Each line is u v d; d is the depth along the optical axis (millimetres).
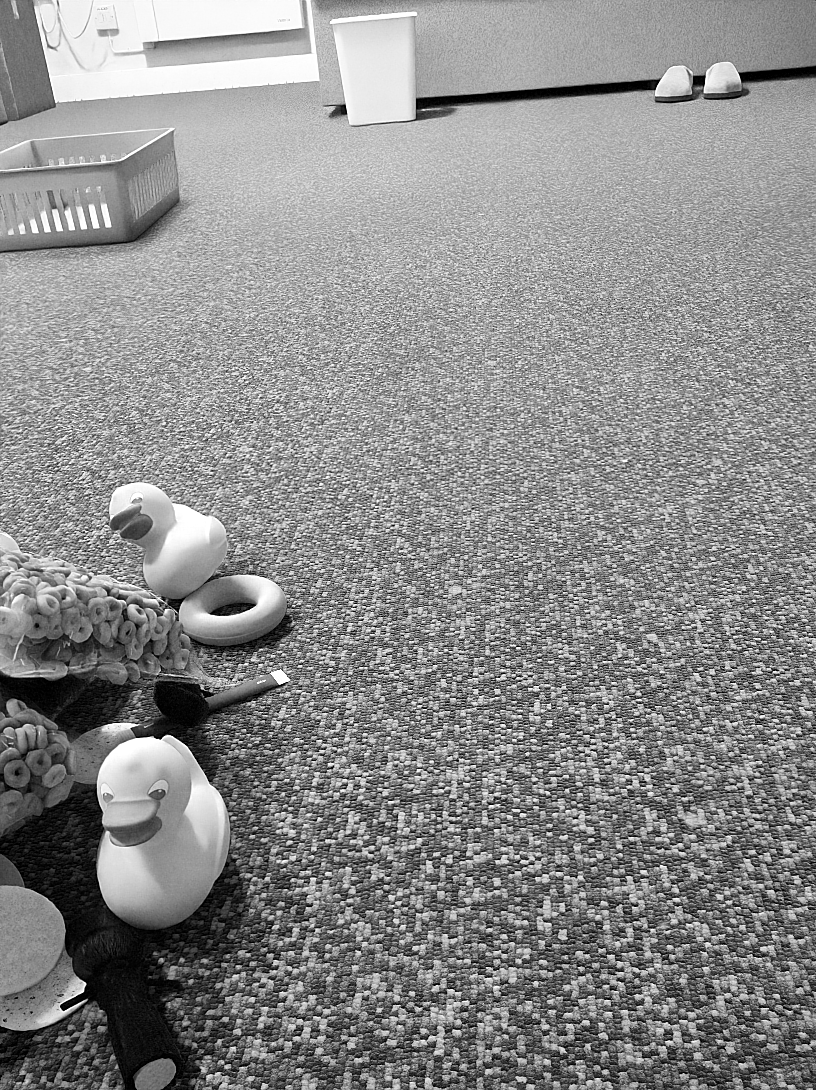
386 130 2918
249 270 1656
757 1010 450
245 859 551
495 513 869
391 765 606
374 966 486
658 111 2804
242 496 937
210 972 490
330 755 619
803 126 2406
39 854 567
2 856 540
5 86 3936
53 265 1800
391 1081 435
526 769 594
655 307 1318
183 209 2148
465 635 716
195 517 784
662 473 908
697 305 1311
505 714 638
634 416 1021
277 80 4418
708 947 480
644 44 3126
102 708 678
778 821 544
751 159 2112
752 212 1717
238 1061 449
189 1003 476
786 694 633
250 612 726
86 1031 468
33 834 581
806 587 733
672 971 470
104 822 475
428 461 970
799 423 975
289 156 2651
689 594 738
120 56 4432
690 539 805
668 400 1050
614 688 652
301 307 1449
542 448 974
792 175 1944
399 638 720
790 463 904
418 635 721
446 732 628
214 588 763
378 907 516
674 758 592
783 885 507
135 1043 436
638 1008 455
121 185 1856
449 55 3179
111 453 1049
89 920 496
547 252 1600
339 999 472
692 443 956
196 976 489
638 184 1989
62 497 967
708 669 661
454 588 771
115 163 1830
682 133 2460
